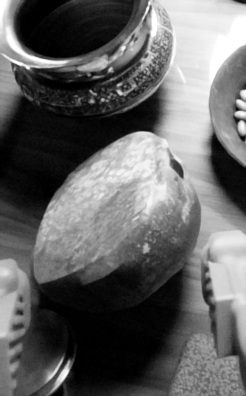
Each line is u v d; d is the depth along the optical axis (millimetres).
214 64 310
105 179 202
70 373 191
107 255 159
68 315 213
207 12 338
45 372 176
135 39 232
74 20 294
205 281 129
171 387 183
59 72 217
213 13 338
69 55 292
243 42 323
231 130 262
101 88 222
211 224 245
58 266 169
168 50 251
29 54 199
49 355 184
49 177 256
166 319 215
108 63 222
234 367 186
